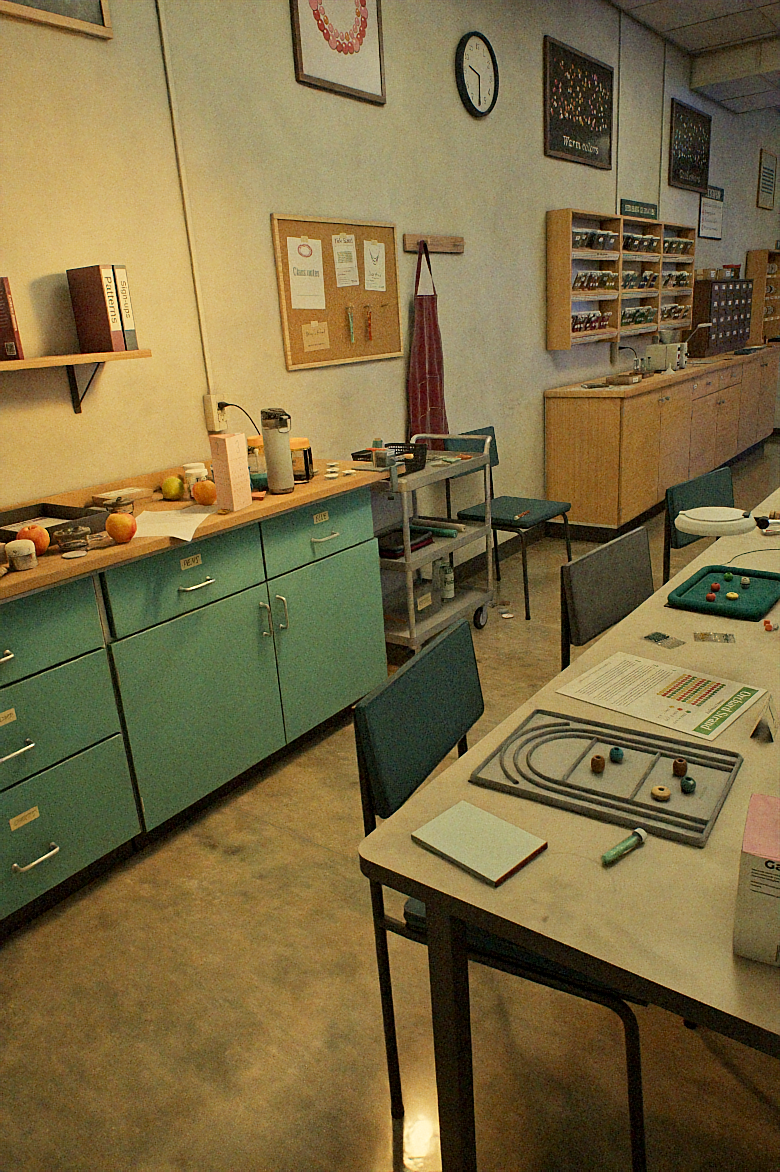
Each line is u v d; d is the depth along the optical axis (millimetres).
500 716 2894
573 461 4847
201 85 2611
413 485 3042
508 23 3972
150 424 2637
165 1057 1623
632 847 985
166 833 2345
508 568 4538
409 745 1335
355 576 2775
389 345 3560
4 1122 1510
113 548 1989
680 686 1394
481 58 3795
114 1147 1450
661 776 1132
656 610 1748
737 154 7144
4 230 2178
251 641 2416
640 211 5565
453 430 4092
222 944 1911
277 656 2517
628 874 949
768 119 7754
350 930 1928
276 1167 1397
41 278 2278
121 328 2288
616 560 1983
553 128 4440
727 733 1239
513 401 4544
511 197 4222
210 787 2365
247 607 2383
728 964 812
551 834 1030
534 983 1742
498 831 1030
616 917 884
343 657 2785
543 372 4785
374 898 1346
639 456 4893
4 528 2221
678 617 1701
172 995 1773
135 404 2581
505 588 4216
